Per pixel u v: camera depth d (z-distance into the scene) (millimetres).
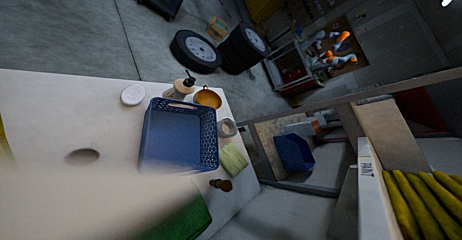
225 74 2163
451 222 117
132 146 358
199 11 2265
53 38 941
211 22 2064
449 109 675
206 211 390
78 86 326
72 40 1007
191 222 355
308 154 740
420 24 2244
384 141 418
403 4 2319
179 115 472
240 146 635
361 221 107
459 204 130
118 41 1226
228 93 2051
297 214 431
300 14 3373
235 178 552
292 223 400
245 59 1897
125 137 354
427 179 180
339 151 924
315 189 507
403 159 396
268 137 703
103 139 324
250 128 676
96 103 338
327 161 799
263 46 1989
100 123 330
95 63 1055
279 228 392
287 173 710
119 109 366
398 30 2409
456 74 267
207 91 547
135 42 1331
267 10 3687
